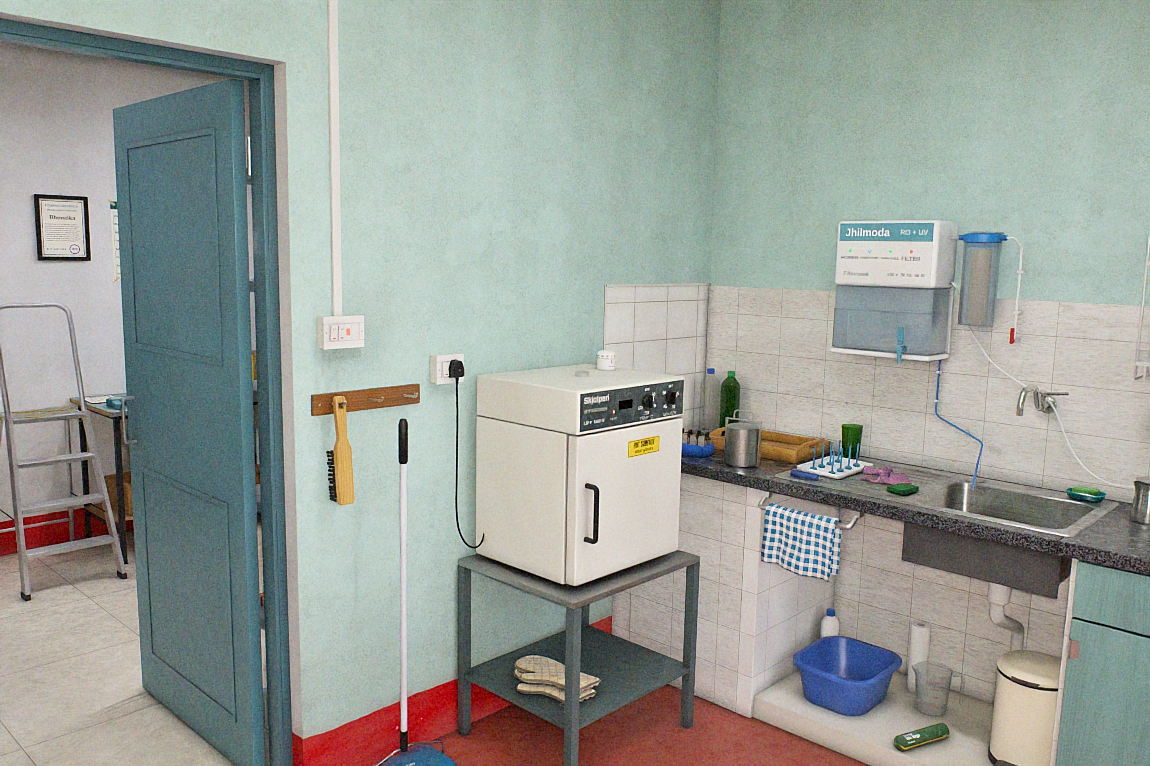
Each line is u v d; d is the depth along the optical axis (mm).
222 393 2606
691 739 3013
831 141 3365
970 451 3105
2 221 4469
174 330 2794
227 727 2794
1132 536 2433
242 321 2511
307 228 2445
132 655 3539
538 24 2954
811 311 3473
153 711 3115
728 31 3624
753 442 3143
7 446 4161
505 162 2920
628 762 2868
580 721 2690
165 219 2768
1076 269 2838
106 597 4119
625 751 2932
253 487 2591
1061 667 2435
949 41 3040
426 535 2860
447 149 2749
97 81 4707
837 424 3440
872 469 3101
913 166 3163
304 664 2592
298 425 2493
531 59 2949
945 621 3219
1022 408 2721
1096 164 2773
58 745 2885
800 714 3033
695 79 3573
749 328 3670
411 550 2824
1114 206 2750
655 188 3473
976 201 3028
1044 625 2988
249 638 2635
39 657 3500
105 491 4363
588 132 3177
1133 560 2266
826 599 3470
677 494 2968
